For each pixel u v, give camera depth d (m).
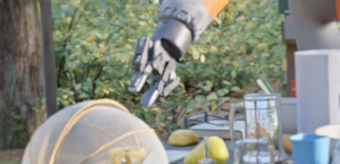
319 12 2.179
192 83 10.005
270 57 11.422
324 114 1.874
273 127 1.838
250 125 1.847
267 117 1.833
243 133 2.166
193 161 1.788
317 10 2.176
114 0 7.267
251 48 12.351
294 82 4.085
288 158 1.779
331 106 1.871
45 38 3.288
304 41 2.206
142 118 7.331
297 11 2.212
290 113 2.045
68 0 6.756
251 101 1.840
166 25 1.679
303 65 1.889
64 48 7.452
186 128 2.232
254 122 1.840
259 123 1.835
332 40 2.191
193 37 1.714
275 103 1.840
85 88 6.918
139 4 7.254
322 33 2.198
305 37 2.204
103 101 1.559
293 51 4.101
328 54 1.861
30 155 1.493
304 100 1.897
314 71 1.872
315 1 2.164
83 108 1.511
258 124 1.836
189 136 2.111
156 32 1.680
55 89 3.316
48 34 3.287
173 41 1.661
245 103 1.859
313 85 1.876
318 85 1.871
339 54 1.868
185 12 1.687
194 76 10.143
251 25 6.208
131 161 1.410
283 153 1.859
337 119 1.876
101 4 7.274
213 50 11.825
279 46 6.224
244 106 1.867
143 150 1.400
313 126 1.886
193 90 9.933
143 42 1.631
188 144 2.110
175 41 1.662
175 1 1.695
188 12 1.684
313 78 1.875
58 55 7.388
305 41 2.203
